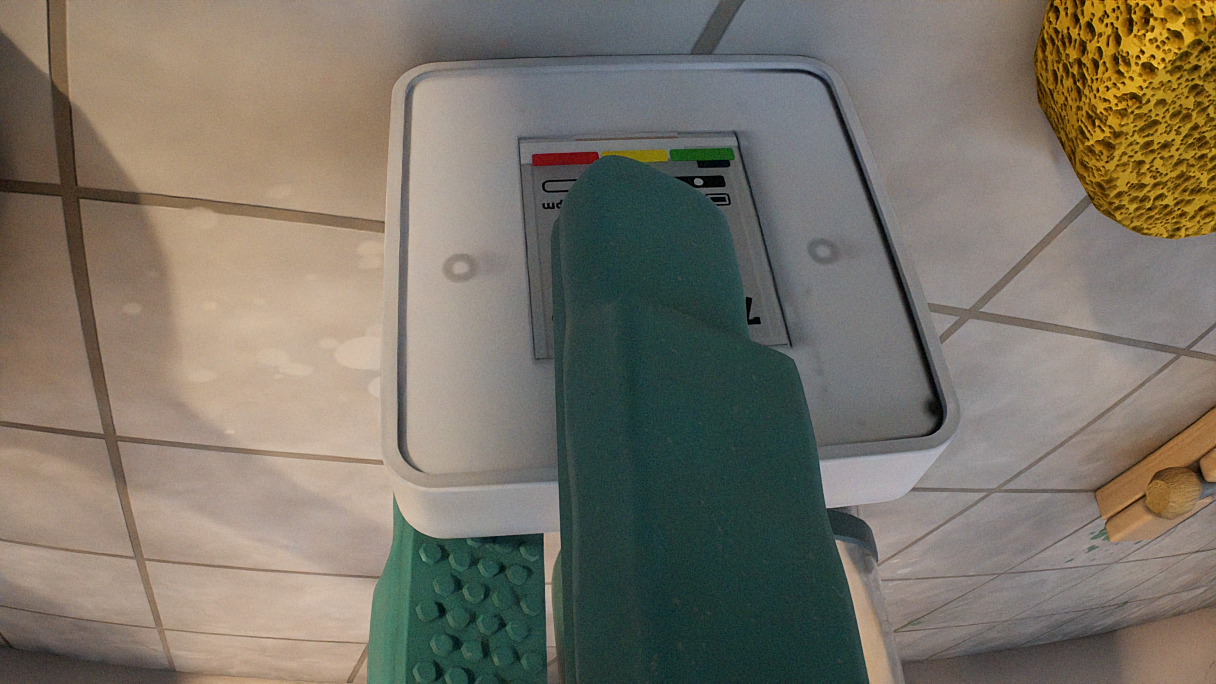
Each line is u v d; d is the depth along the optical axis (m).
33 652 0.428
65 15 0.118
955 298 0.210
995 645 0.626
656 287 0.094
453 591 0.117
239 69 0.134
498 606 0.119
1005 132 0.162
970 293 0.209
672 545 0.068
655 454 0.074
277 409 0.223
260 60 0.133
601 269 0.094
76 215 0.155
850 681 0.068
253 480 0.256
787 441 0.083
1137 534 0.332
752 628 0.067
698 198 0.110
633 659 0.063
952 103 0.155
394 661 0.110
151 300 0.180
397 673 0.108
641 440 0.074
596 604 0.070
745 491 0.077
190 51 0.129
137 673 0.448
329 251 0.174
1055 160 0.170
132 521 0.276
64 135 0.138
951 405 0.109
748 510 0.075
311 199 0.161
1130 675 0.685
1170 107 0.117
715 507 0.073
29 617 0.369
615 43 0.139
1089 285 0.211
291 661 0.440
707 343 0.086
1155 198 0.137
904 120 0.158
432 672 0.107
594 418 0.081
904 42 0.142
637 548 0.068
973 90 0.152
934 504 0.331
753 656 0.065
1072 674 0.664
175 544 0.295
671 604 0.064
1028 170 0.172
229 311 0.186
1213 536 0.481
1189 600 0.682
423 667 0.107
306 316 0.191
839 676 0.068
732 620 0.066
